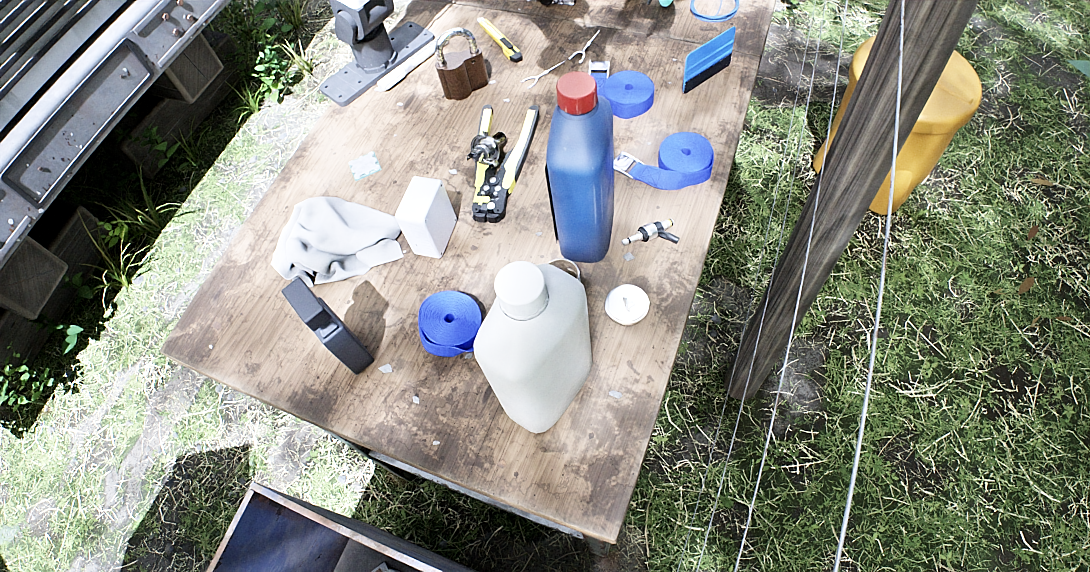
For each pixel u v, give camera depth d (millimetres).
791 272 955
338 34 847
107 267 1801
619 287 686
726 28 911
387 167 824
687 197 755
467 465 612
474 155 767
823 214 809
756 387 1411
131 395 1624
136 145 1937
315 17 2438
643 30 922
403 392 658
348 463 1483
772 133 1896
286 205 807
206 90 2133
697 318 1600
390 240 748
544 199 772
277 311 724
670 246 721
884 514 1304
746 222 1736
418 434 633
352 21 806
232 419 1565
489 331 470
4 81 1287
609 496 585
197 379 1634
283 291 565
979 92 1405
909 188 1640
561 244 693
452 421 637
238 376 684
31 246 1495
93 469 1519
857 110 659
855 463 293
